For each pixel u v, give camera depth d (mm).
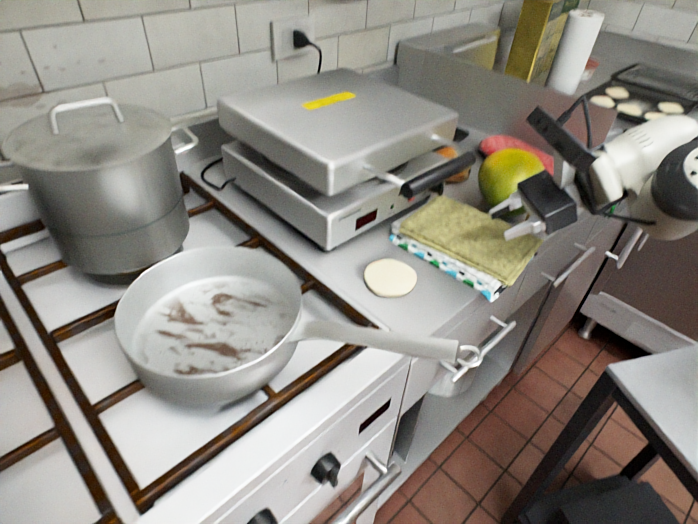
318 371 609
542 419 1601
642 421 783
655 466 1494
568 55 1434
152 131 687
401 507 1355
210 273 717
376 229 883
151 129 691
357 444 712
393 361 646
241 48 1010
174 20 884
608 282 1667
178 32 901
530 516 1212
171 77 936
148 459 558
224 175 1005
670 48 1707
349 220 789
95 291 766
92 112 719
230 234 903
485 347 824
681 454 718
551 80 1505
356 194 806
